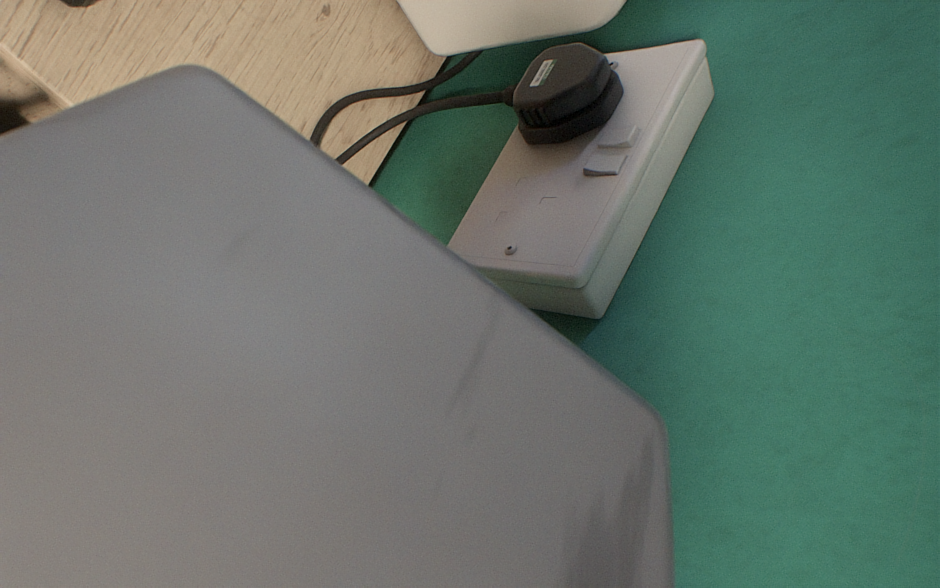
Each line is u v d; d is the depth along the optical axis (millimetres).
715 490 238
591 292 288
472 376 52
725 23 338
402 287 53
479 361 54
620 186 286
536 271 294
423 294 54
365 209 55
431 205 422
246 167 51
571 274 281
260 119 54
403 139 479
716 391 254
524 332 58
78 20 303
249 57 364
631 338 289
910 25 280
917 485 203
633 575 51
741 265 271
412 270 55
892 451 210
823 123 278
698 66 298
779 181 277
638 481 56
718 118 312
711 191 296
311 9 381
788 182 274
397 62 433
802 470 222
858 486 210
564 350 59
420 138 466
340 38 399
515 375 55
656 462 58
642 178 293
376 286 52
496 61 452
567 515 51
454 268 57
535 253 299
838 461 217
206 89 53
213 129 51
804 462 223
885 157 256
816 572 207
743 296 264
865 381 223
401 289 53
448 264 57
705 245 286
